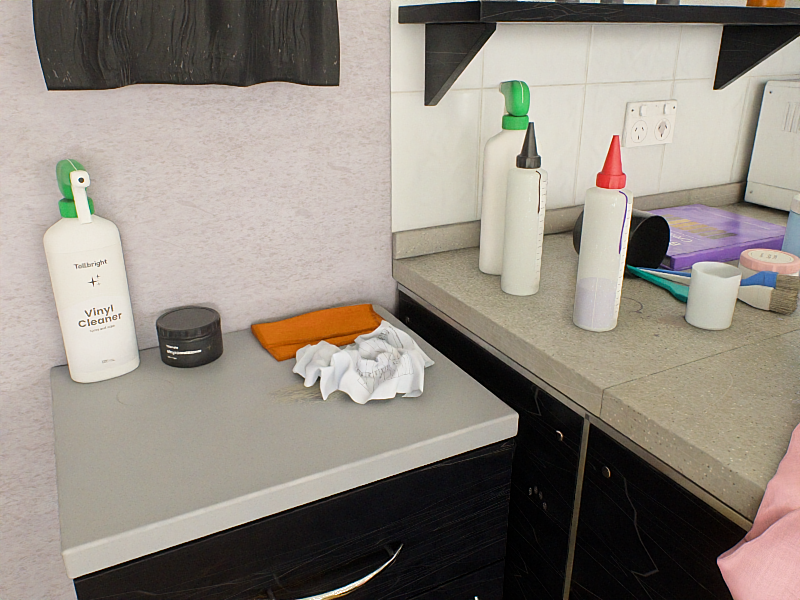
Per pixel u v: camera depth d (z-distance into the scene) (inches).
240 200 34.22
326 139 35.30
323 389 29.37
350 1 33.51
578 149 43.35
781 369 26.37
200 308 34.12
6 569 34.85
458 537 29.40
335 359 29.98
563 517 28.58
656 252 37.18
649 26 42.75
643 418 23.31
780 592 17.97
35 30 25.25
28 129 28.86
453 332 34.41
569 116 42.12
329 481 24.89
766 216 48.22
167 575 23.03
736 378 25.68
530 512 30.82
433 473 27.39
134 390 30.33
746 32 44.32
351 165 36.45
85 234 28.77
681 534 22.67
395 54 35.37
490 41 37.76
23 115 28.61
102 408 28.88
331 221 37.00
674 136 47.03
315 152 35.25
